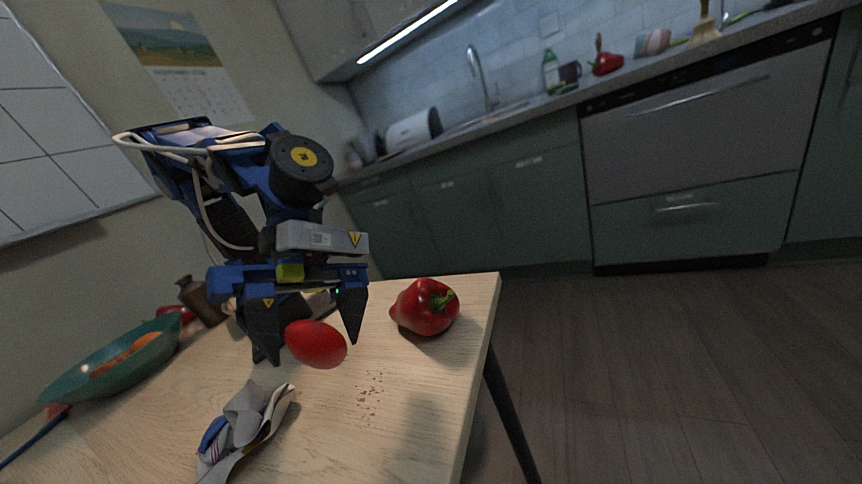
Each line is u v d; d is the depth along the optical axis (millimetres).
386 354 380
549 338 1151
